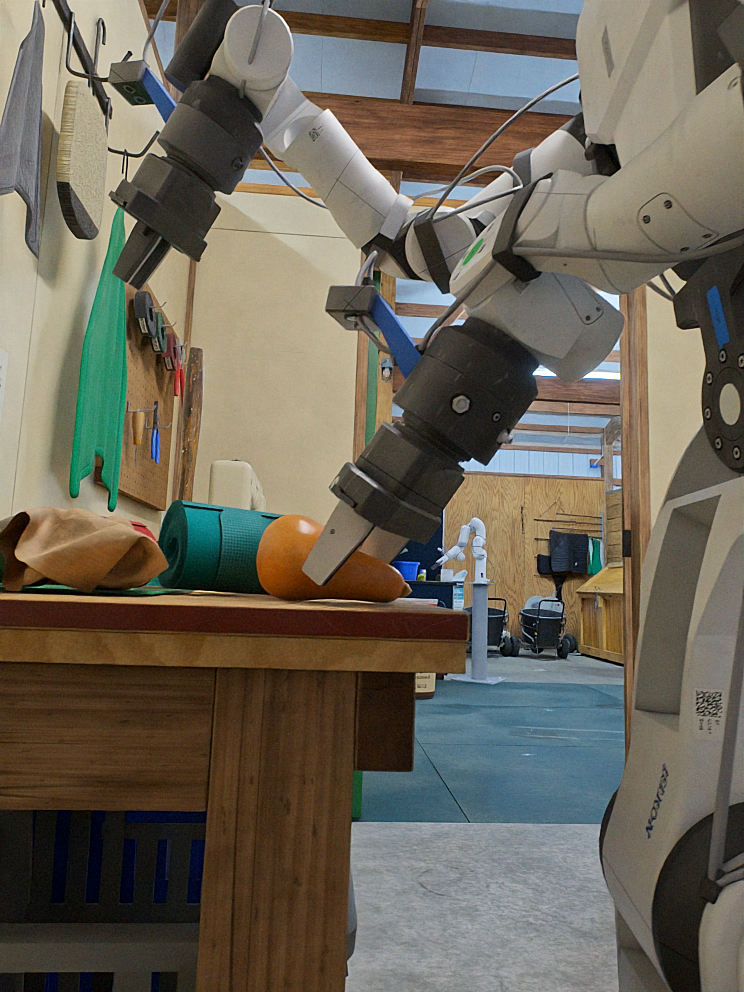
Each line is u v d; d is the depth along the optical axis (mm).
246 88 677
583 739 3813
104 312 1338
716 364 507
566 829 2355
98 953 444
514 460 10308
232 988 402
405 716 431
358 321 553
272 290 2438
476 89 5625
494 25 5175
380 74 5520
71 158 1119
